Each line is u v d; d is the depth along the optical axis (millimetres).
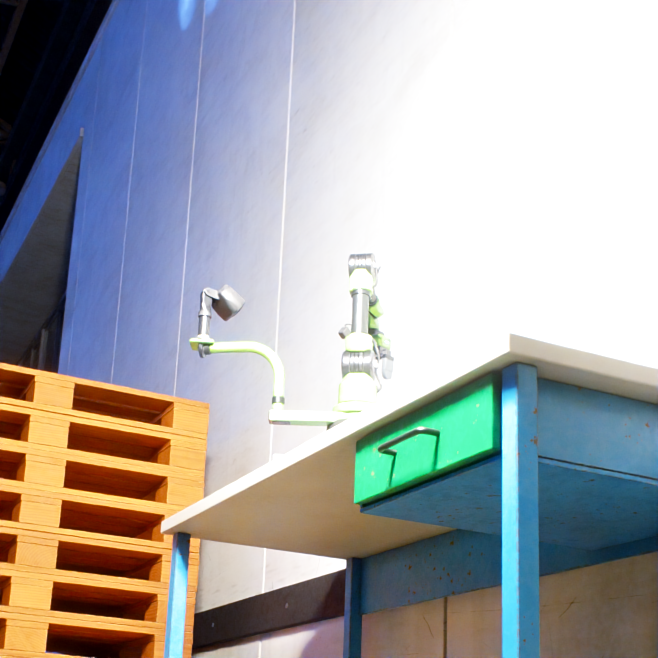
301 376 3994
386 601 3091
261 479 2480
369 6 3943
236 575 4274
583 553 2359
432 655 2927
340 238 3867
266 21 4952
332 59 4181
